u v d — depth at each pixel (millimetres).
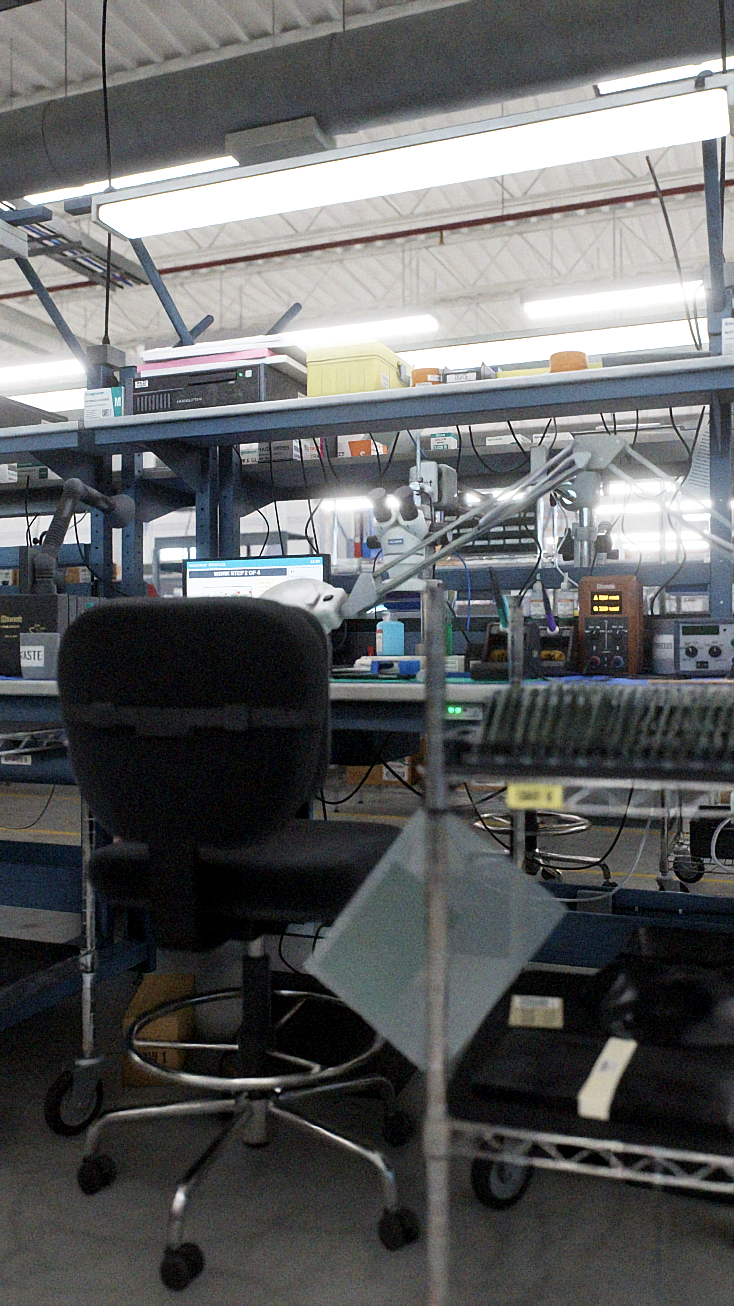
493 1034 1488
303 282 10531
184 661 1534
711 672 2178
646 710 1804
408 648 2904
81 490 2599
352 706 2003
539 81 4318
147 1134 2041
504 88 4372
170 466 2967
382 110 4557
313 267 10008
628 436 2785
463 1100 1271
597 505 2909
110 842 3009
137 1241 1672
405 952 1413
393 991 1417
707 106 2104
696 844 3720
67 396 3912
